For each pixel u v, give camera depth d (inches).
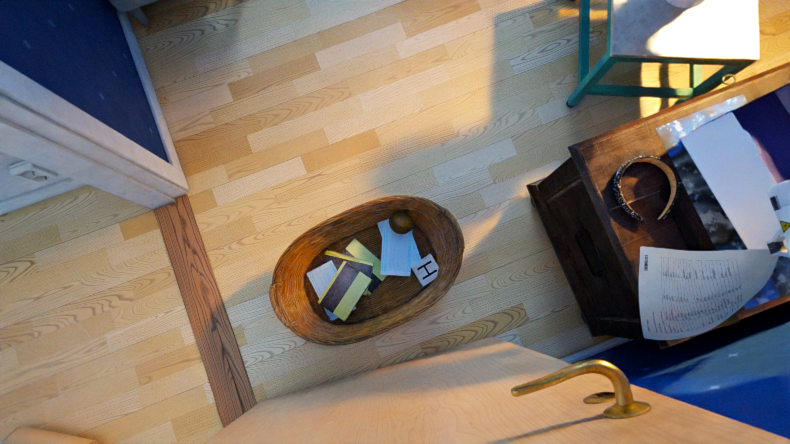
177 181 64.60
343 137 69.10
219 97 69.96
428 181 68.19
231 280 66.35
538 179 68.18
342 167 68.50
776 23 71.18
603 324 58.91
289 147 68.92
